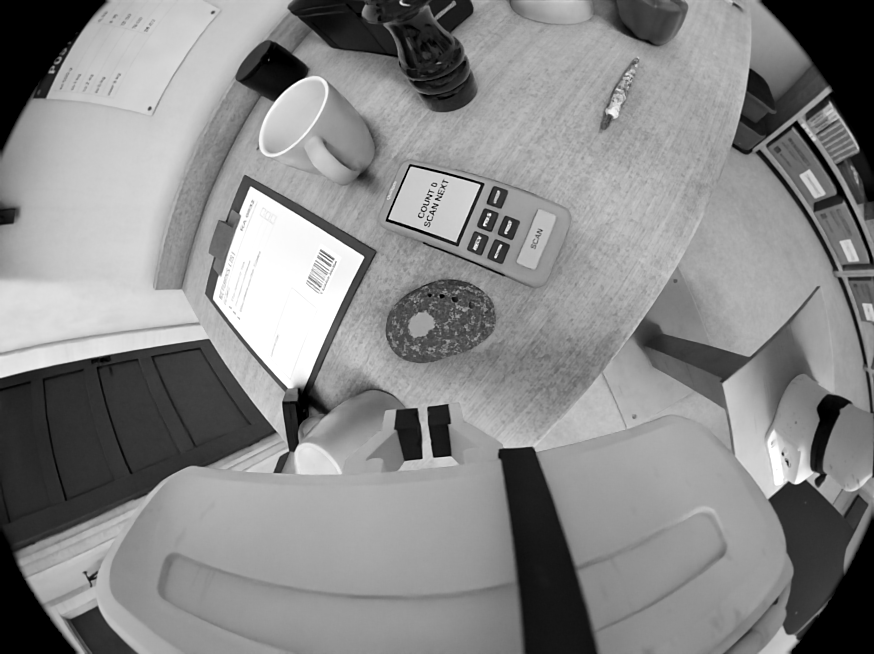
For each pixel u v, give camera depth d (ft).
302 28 0.851
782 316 2.047
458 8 0.580
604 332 0.715
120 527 1.677
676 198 0.573
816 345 0.559
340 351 1.026
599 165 0.645
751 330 2.360
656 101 0.515
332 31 0.688
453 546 0.168
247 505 0.201
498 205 0.699
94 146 0.434
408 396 0.951
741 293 2.381
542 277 0.695
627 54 0.495
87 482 1.580
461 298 0.810
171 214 1.124
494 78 0.693
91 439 2.056
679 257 0.602
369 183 0.901
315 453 0.677
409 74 0.591
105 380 2.907
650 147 0.570
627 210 0.640
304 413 0.992
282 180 1.044
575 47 0.562
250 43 0.769
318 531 0.183
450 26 0.654
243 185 1.134
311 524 0.189
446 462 0.936
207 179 1.196
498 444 0.298
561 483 0.205
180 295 1.611
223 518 0.183
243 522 0.183
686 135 0.505
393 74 0.807
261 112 1.073
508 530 0.174
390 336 0.875
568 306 0.743
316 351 1.051
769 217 1.911
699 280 2.651
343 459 0.662
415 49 0.493
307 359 1.074
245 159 1.135
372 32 0.631
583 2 0.414
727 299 2.497
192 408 4.205
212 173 1.198
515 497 0.186
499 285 0.803
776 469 0.701
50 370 1.749
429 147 0.811
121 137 0.564
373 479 0.238
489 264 0.740
